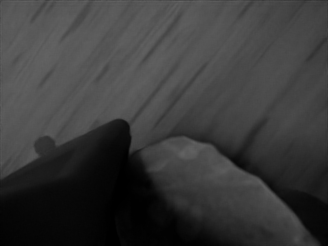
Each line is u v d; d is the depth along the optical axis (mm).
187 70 102
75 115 105
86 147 71
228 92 102
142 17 102
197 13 101
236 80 101
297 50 100
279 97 101
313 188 103
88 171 61
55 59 104
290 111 101
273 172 103
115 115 104
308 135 102
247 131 103
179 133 104
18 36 104
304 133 102
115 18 102
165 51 102
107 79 104
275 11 99
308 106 101
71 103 105
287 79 101
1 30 104
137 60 103
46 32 104
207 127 103
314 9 99
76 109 105
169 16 101
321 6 98
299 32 99
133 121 104
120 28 102
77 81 104
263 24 100
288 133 102
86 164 63
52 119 106
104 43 103
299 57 100
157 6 101
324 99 100
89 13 102
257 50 100
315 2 98
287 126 102
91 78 104
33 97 105
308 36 99
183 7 101
